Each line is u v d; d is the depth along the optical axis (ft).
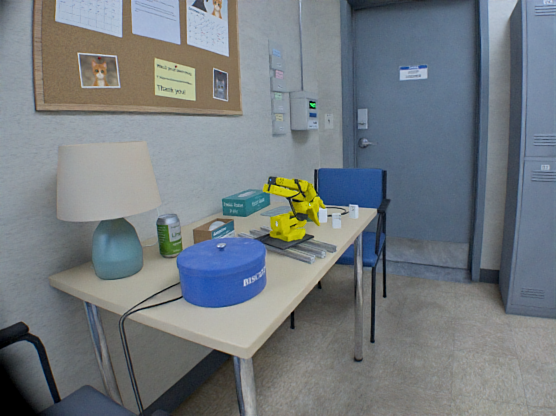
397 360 4.888
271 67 5.995
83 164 2.236
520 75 5.450
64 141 2.747
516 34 5.689
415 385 4.339
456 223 7.853
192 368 4.317
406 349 5.140
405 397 4.131
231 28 4.845
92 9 2.833
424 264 8.298
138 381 3.477
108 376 2.779
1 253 2.240
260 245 2.528
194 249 2.462
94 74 2.924
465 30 7.145
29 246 2.465
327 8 7.765
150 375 3.645
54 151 2.665
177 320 1.994
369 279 7.691
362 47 8.093
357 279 4.699
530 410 3.659
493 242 7.112
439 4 7.264
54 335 2.624
